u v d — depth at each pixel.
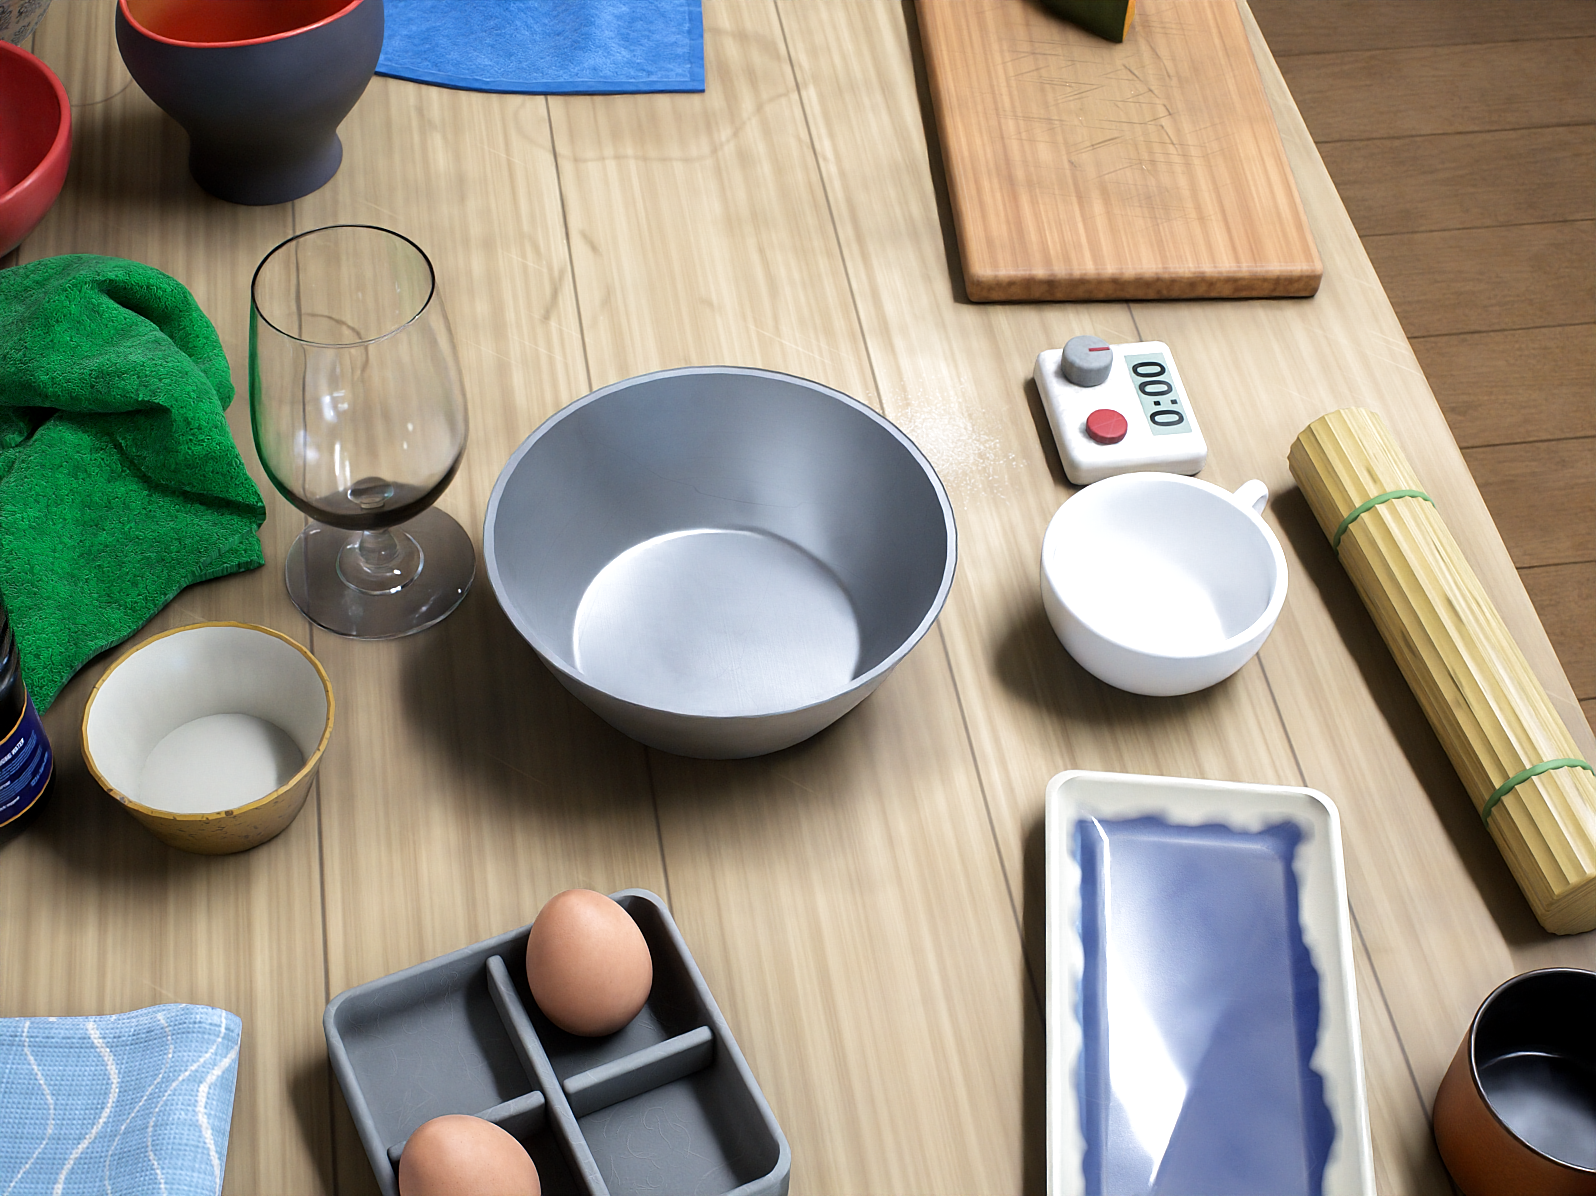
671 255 1.160
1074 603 1.012
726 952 0.905
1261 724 0.988
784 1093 0.868
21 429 1.042
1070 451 1.062
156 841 0.927
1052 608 0.970
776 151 1.215
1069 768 0.969
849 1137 0.857
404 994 0.864
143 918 0.904
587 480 1.008
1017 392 1.109
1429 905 0.933
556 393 1.096
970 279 1.136
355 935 0.903
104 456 1.027
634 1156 0.843
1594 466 2.302
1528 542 2.233
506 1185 0.788
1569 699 1.004
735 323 1.131
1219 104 1.225
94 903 0.907
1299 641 1.018
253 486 1.019
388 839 0.932
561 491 0.998
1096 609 1.015
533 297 1.137
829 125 1.231
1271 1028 0.886
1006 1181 0.849
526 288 1.141
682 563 1.026
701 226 1.175
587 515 1.012
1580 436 2.328
